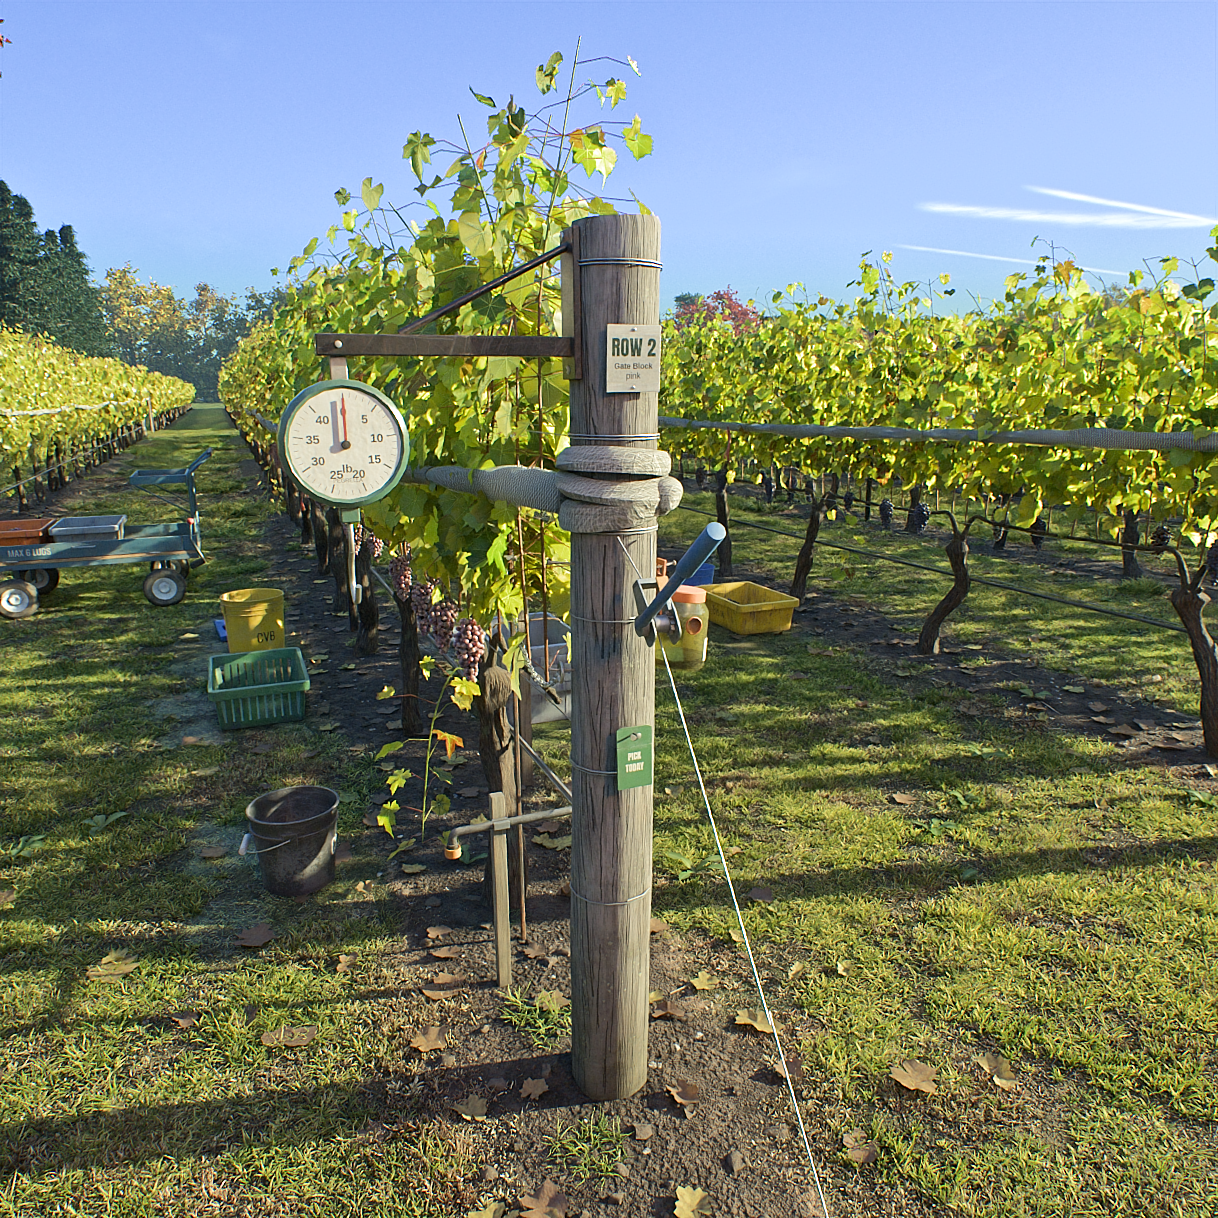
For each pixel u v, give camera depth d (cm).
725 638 524.9
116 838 290.8
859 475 517.7
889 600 611.4
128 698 428.6
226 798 322.3
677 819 303.7
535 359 216.9
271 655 439.5
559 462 150.4
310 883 260.9
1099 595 618.7
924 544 824.6
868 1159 168.5
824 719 389.0
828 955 230.7
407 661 365.4
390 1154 169.8
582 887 171.6
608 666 156.9
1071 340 385.4
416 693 371.2
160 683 450.4
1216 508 330.1
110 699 427.8
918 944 234.3
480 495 186.1
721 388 619.9
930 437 438.4
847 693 427.2
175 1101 183.9
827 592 638.9
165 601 607.5
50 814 307.8
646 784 161.0
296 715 397.5
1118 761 344.7
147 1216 159.3
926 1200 160.8
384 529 321.8
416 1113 180.4
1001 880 262.0
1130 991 212.3
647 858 171.9
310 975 223.6
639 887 171.9
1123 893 253.8
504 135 213.7
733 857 278.2
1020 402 409.1
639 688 160.3
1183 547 803.7
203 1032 205.2
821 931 240.7
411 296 216.6
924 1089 183.5
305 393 130.8
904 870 268.2
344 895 260.6
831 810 307.0
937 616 478.7
